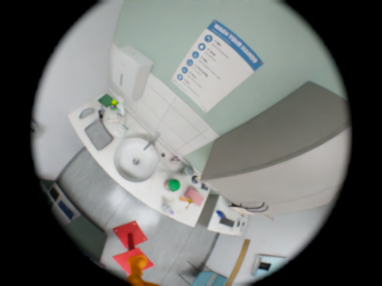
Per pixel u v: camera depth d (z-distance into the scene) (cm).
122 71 46.1
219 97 48.4
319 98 13.4
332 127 7.7
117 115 81.6
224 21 23.0
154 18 28.7
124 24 32.5
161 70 51.3
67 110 45.1
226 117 54.3
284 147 20.6
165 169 93.3
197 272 77.2
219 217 111.8
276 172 21.5
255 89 37.5
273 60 25.2
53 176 39.0
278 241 56.6
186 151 93.2
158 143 101.6
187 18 26.4
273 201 32.7
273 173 22.2
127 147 77.6
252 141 35.3
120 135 80.3
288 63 22.0
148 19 29.4
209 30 28.1
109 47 46.7
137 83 52.1
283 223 76.6
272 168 21.4
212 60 37.5
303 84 22.4
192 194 89.2
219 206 121.5
